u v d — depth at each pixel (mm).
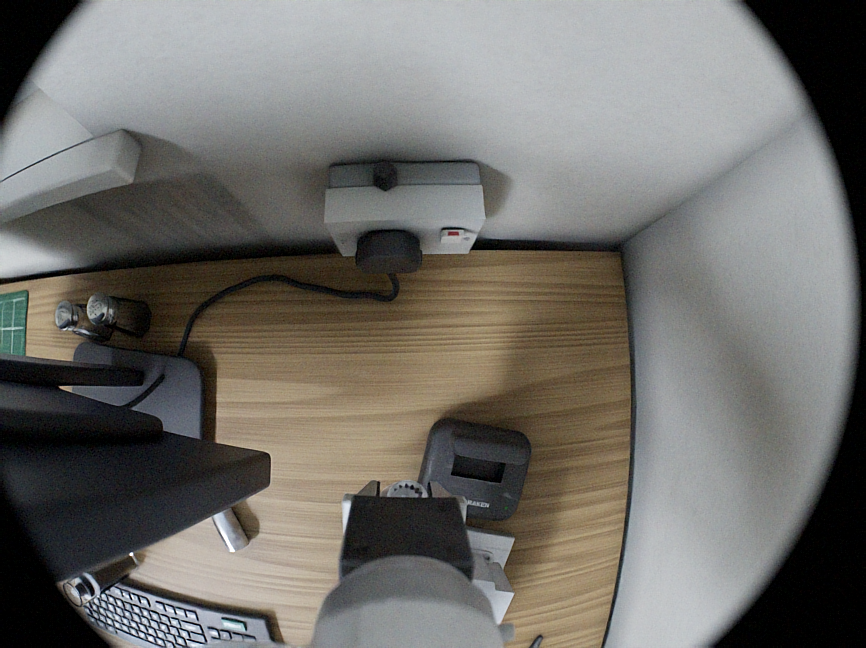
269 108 211
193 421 403
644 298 436
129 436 220
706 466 292
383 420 426
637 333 454
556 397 431
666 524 341
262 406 426
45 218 289
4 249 337
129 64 141
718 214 284
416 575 130
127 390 409
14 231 295
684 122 206
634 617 346
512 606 389
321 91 201
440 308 444
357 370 434
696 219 320
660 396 394
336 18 146
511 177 316
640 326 446
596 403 429
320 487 413
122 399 407
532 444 422
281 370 433
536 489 414
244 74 176
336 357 435
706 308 313
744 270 254
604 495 412
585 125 232
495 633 111
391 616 106
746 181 237
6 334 428
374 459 419
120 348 418
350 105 217
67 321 345
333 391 430
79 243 380
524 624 384
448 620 106
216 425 422
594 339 441
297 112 219
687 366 344
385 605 113
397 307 444
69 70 124
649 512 382
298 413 426
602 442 422
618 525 405
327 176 308
